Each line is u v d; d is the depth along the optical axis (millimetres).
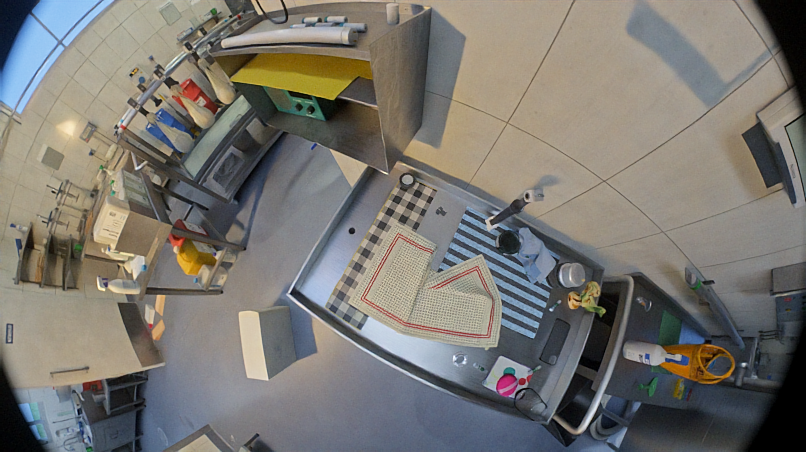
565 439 542
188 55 655
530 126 336
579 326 480
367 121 530
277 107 553
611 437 632
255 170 1717
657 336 352
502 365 474
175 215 1625
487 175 561
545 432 833
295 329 1237
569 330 482
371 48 179
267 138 1626
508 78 276
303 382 1102
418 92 373
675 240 237
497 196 625
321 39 205
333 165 1667
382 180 711
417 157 679
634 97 152
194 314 1256
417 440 931
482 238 610
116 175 621
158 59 1045
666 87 100
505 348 494
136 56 765
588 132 259
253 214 1556
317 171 1656
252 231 1502
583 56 166
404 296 568
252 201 1600
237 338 1202
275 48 222
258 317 942
